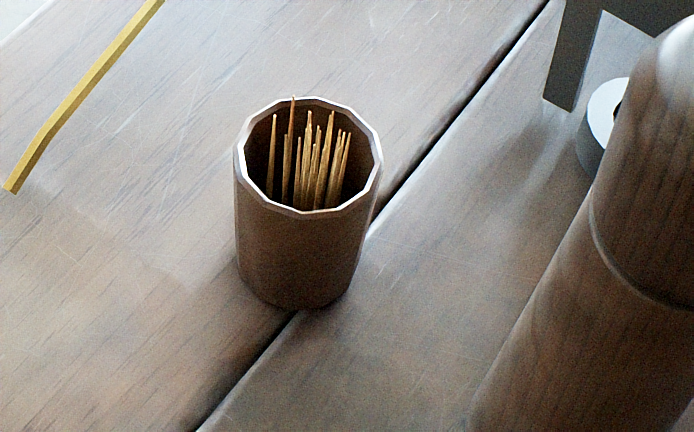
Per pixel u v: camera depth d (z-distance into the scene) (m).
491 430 0.305
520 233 0.375
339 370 0.349
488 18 0.431
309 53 0.423
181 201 0.387
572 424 0.269
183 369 0.352
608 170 0.221
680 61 0.199
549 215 0.378
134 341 0.358
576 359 0.253
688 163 0.193
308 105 0.339
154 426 0.341
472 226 0.377
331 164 0.355
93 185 0.392
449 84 0.412
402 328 0.356
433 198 0.384
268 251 0.336
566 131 0.398
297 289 0.348
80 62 0.424
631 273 0.223
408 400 0.342
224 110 0.409
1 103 0.415
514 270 0.366
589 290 0.239
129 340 0.358
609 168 0.221
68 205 0.388
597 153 0.377
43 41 0.431
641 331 0.232
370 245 0.374
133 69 0.422
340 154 0.322
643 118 0.202
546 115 0.403
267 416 0.341
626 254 0.221
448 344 0.352
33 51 0.429
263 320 0.360
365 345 0.353
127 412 0.344
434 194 0.385
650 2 0.320
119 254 0.376
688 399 0.259
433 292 0.363
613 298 0.232
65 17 0.438
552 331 0.259
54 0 0.444
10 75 0.422
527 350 0.275
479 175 0.389
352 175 0.349
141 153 0.399
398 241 0.375
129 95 0.415
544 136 0.397
